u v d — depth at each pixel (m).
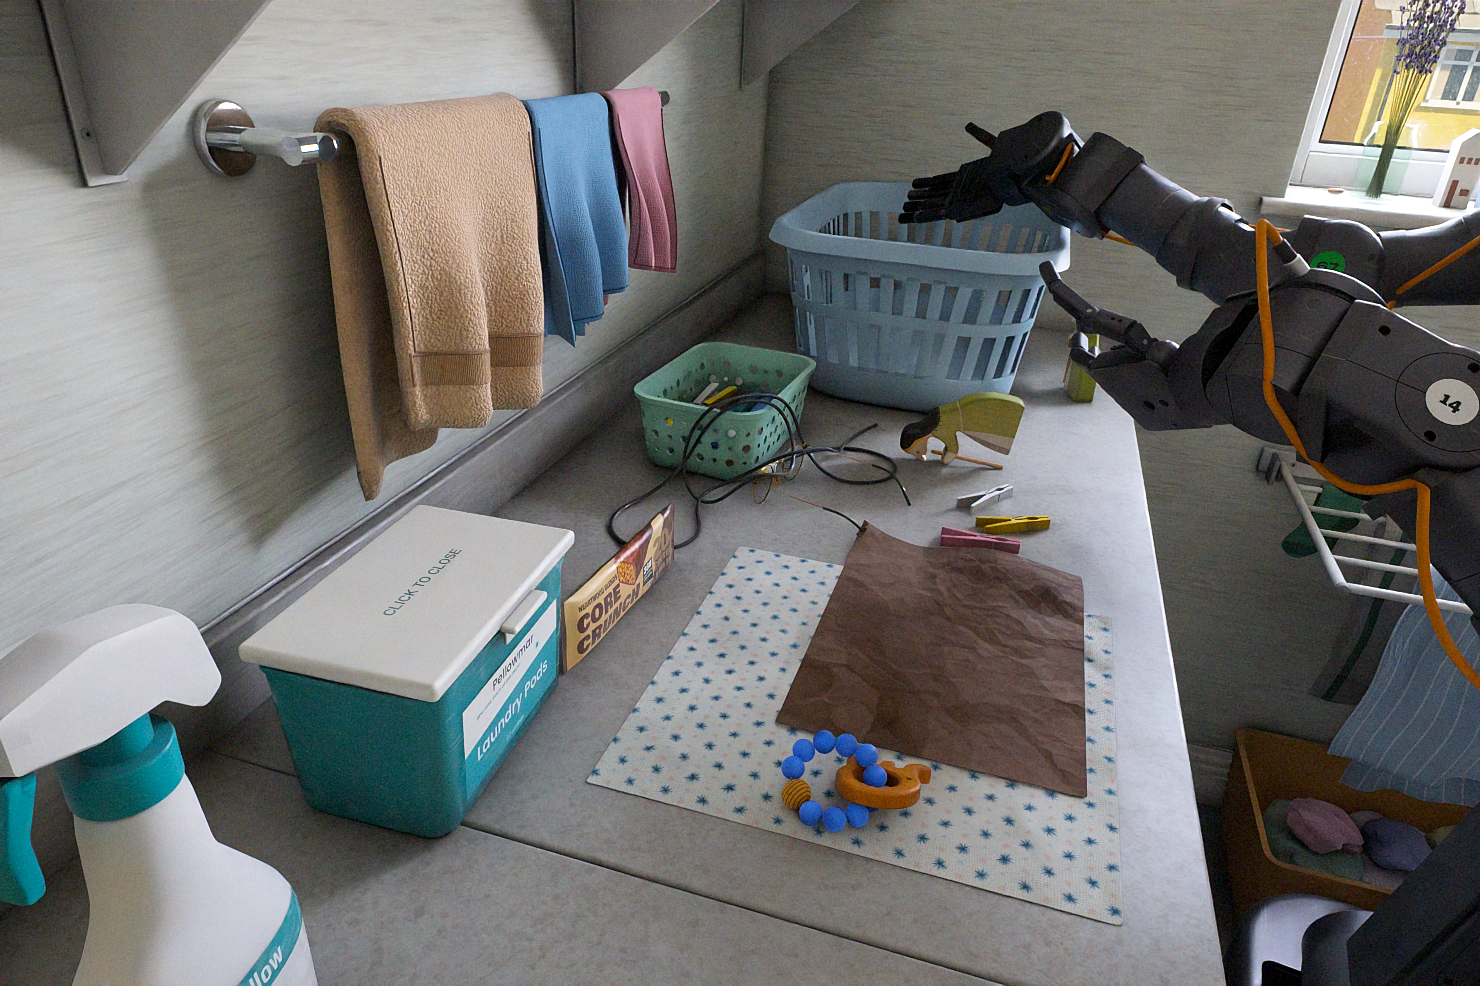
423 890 0.526
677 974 0.488
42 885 0.295
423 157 0.610
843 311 1.169
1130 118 1.452
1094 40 1.424
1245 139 1.419
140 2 0.444
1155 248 1.069
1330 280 0.625
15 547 0.485
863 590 0.828
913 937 0.515
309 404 0.672
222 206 0.571
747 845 0.567
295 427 0.663
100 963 0.333
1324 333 0.616
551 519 0.917
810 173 1.627
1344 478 0.649
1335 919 1.056
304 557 0.694
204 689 0.344
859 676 0.717
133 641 0.310
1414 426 0.577
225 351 0.592
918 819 0.592
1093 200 1.091
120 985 0.332
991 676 0.726
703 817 0.585
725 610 0.790
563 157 0.794
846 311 1.168
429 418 0.663
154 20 0.445
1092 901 0.542
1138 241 1.085
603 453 1.061
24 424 0.479
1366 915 1.043
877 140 1.573
